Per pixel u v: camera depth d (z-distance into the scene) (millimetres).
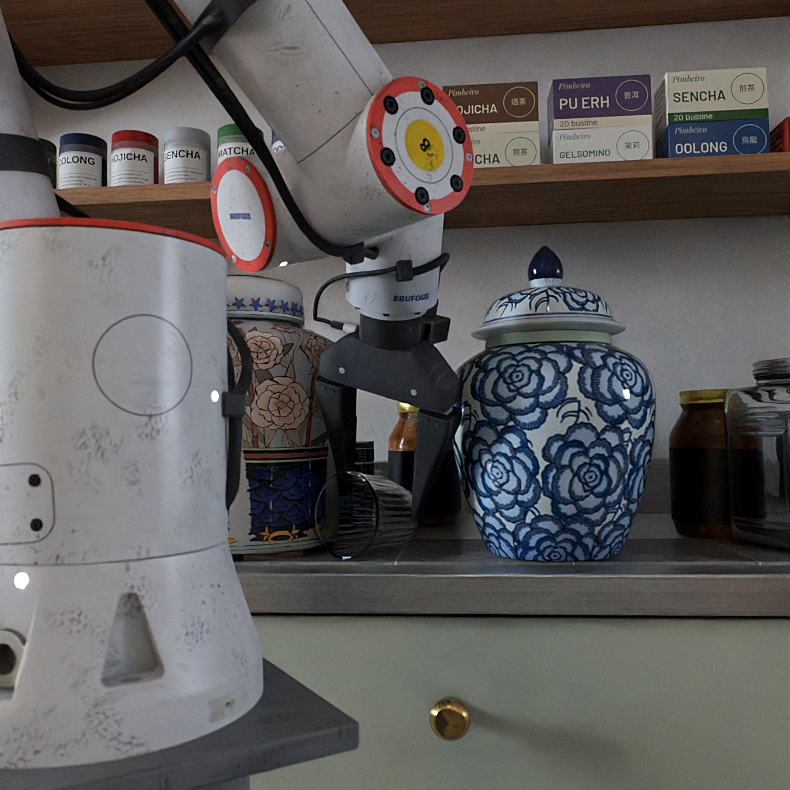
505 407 668
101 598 302
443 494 994
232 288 765
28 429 306
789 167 934
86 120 1245
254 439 723
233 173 519
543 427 655
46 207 453
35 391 306
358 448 916
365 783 664
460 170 457
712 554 715
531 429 658
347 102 422
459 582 654
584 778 646
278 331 750
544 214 1104
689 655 643
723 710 638
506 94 1043
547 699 653
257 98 432
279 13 399
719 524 818
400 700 665
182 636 314
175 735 301
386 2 1085
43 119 1253
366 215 455
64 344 307
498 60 1182
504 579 651
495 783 653
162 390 323
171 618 313
